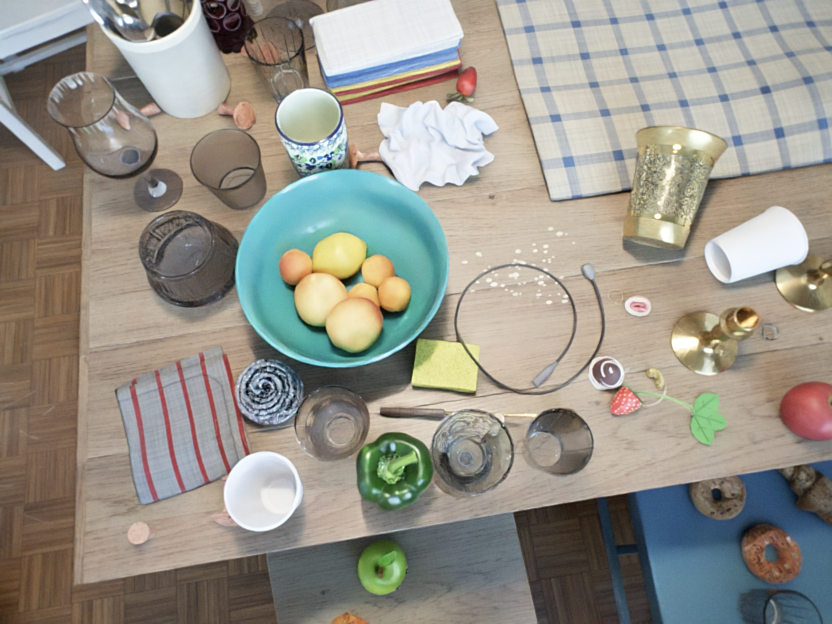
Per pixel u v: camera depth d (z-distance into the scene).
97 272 0.792
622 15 0.908
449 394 0.737
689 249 0.795
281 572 0.952
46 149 1.627
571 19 0.906
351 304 0.679
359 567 0.905
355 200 0.758
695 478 0.703
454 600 0.937
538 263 0.791
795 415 0.680
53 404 1.494
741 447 0.713
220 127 0.862
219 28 0.860
